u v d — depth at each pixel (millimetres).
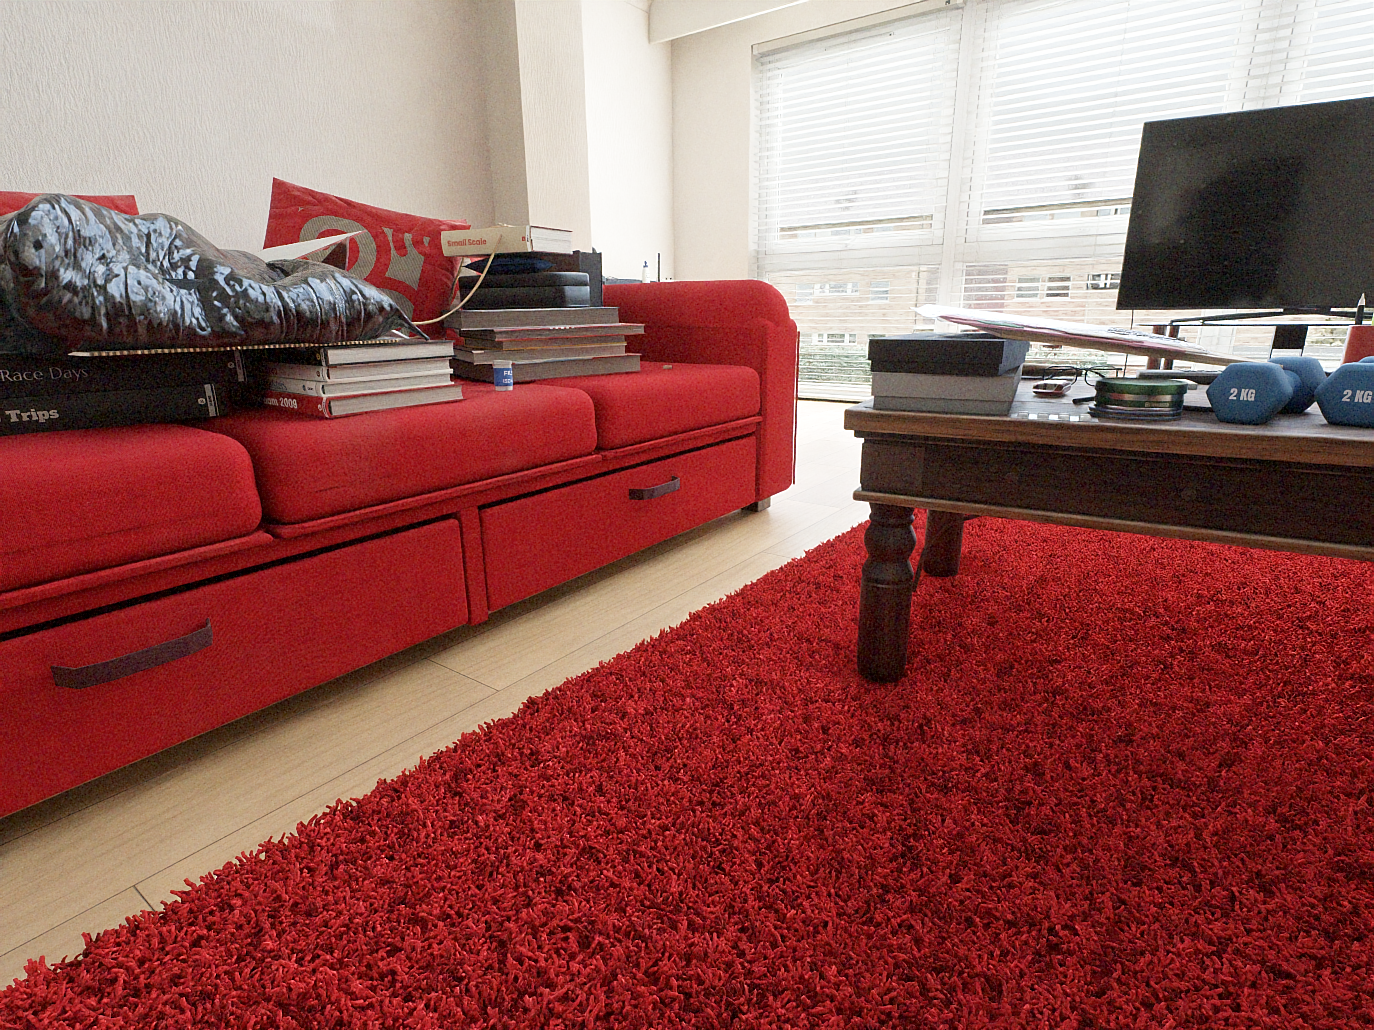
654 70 4518
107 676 777
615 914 660
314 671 1004
